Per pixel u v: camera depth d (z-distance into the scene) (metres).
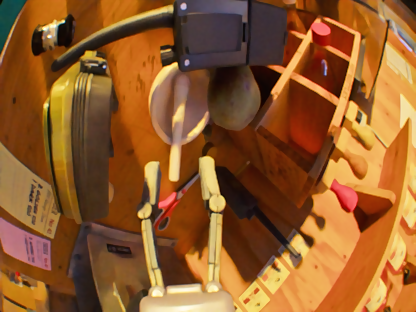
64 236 0.172
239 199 0.312
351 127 0.170
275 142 0.183
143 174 0.251
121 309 0.151
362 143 0.156
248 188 0.503
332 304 0.199
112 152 0.110
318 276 0.298
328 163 0.160
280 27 0.124
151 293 0.070
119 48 0.141
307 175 0.154
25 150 0.087
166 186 0.301
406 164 0.111
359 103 0.363
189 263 0.507
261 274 0.386
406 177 0.106
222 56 0.129
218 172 0.360
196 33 0.107
